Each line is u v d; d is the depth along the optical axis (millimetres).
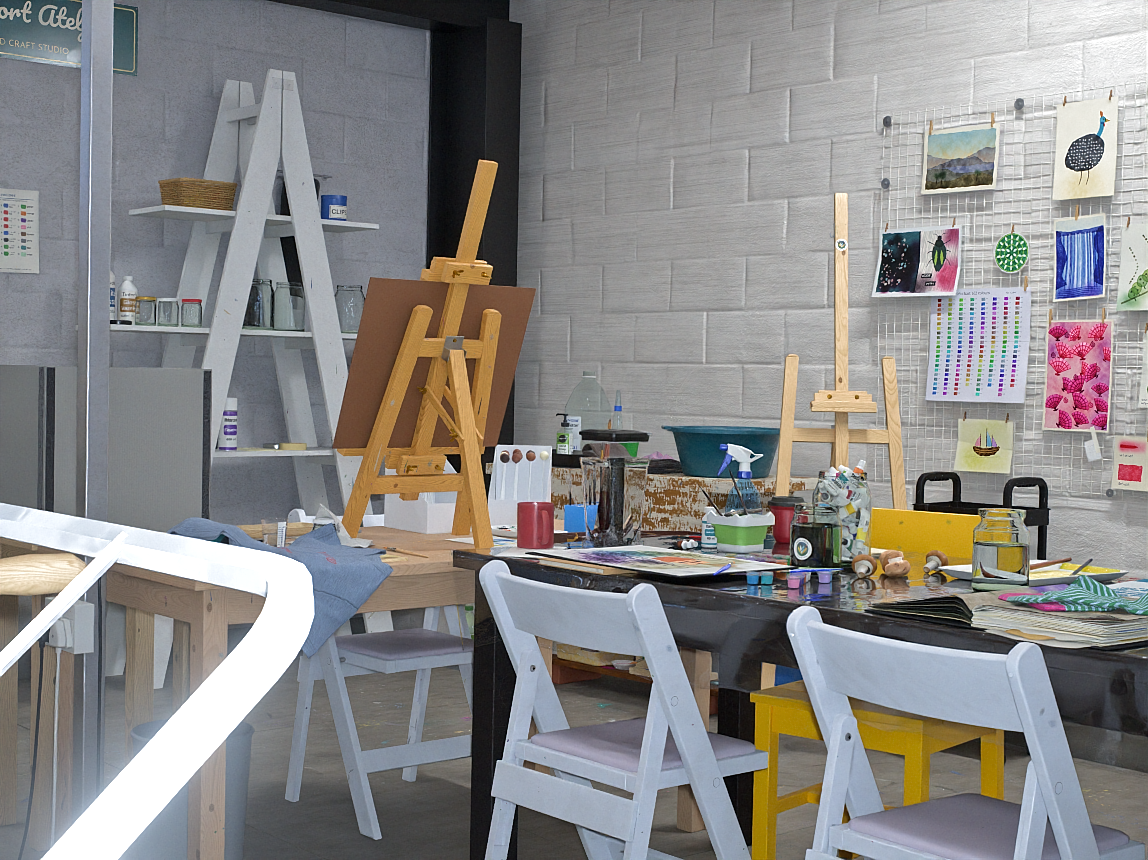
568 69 6949
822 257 5898
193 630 3315
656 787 2969
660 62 6526
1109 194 4987
